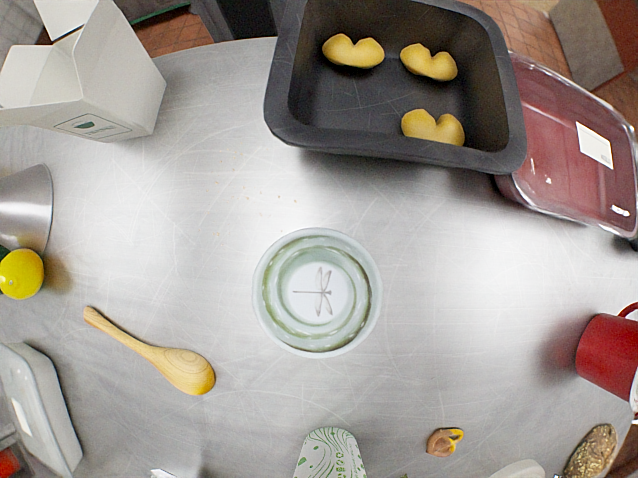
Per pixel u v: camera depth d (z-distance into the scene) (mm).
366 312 176
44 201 175
